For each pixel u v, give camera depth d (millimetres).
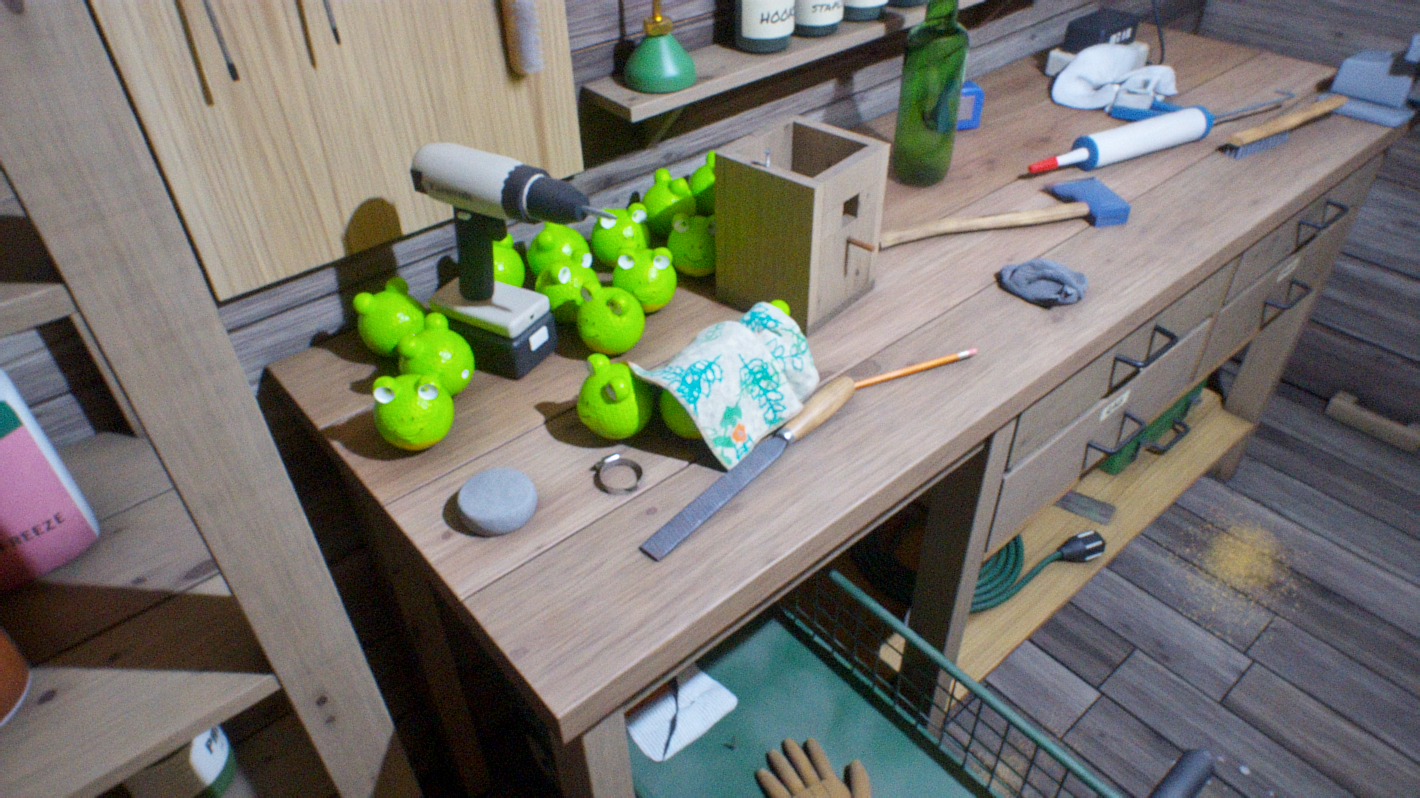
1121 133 1384
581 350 1063
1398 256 2110
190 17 833
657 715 1384
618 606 777
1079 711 1697
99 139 483
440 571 811
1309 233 1571
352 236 1031
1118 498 1863
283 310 1042
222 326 572
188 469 601
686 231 1135
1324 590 1903
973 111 1501
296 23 892
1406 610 1861
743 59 1215
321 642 746
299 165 957
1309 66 1708
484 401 993
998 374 1014
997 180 1378
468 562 818
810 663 1454
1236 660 1776
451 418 922
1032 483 1246
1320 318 2294
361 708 813
